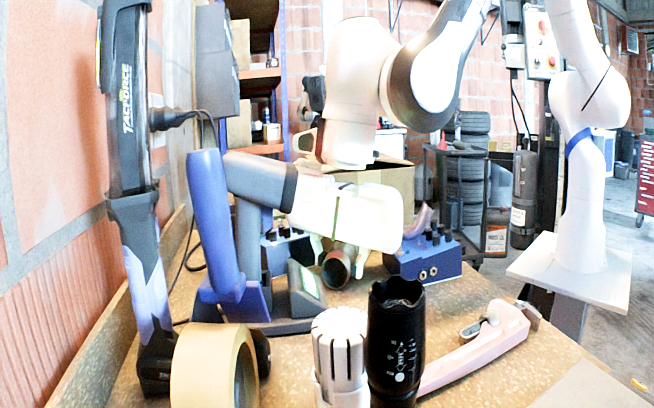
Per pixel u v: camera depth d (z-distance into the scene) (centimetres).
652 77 572.4
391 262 54.9
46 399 19.1
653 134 465.1
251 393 27.5
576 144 60.6
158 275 29.2
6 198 17.2
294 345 39.7
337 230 51.9
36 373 18.5
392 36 447.8
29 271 20.4
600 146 540.7
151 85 66.3
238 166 39.9
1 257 16.1
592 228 58.8
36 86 22.0
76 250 30.7
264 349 33.6
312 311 42.2
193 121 113.9
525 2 429.6
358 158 47.9
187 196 95.9
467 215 361.9
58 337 23.8
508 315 36.1
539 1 134.7
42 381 19.2
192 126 109.2
